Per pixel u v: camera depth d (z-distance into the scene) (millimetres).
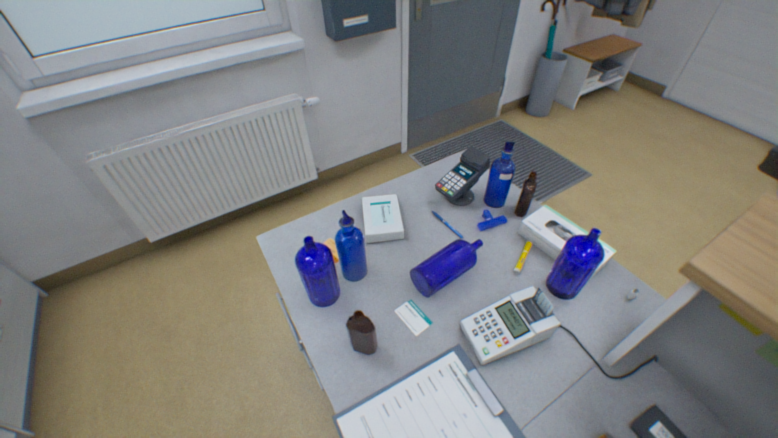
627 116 2893
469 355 769
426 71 2219
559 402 695
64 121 1380
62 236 1650
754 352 598
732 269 488
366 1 1630
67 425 1323
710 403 710
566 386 717
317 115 2008
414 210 1096
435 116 2518
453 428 665
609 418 671
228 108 1712
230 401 1387
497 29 2317
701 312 656
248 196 1983
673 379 718
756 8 2367
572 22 2698
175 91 1538
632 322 813
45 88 1359
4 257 1560
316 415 1347
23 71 1292
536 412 684
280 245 1006
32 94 1324
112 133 1503
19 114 1286
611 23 2983
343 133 2188
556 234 966
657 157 2481
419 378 733
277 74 1738
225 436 1298
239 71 1633
